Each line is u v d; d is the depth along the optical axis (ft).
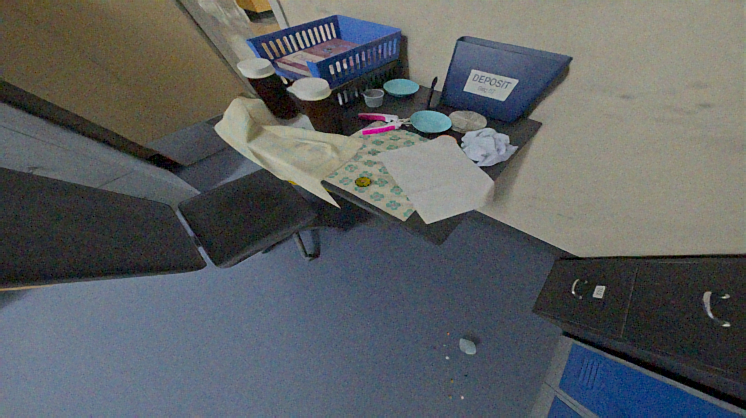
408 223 1.028
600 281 2.351
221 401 2.301
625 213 1.876
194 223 1.947
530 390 2.400
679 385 1.590
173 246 1.578
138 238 1.400
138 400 2.294
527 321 2.792
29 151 2.038
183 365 2.469
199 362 2.487
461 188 1.155
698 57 0.916
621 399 1.785
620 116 1.256
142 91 2.985
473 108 1.521
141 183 2.946
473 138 1.221
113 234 1.291
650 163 1.399
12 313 2.736
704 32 0.854
